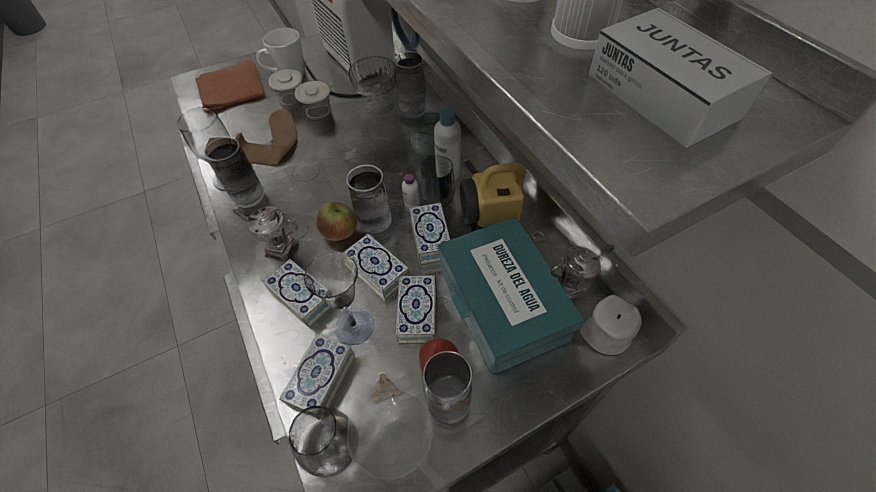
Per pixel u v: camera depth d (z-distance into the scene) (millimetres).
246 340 801
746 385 626
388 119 1068
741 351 609
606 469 1214
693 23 465
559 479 1306
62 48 2883
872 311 437
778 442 617
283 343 745
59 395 1588
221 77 1162
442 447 648
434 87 1122
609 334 666
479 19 488
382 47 1114
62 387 1604
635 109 395
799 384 547
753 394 622
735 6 422
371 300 788
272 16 3061
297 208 914
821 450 559
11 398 1585
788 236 482
